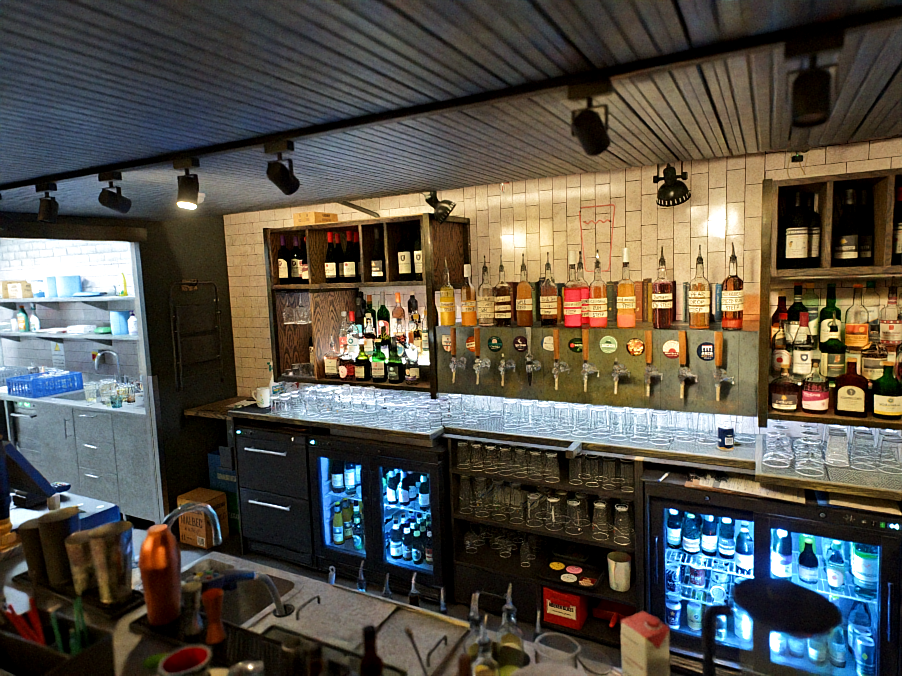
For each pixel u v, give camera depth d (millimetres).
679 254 2931
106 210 3299
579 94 1248
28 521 1608
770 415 2383
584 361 2634
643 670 1199
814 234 2359
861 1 963
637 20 989
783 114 1689
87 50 1033
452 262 3351
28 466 2047
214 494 4112
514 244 3346
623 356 2655
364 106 1424
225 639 1271
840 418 2279
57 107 1358
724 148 2161
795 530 2315
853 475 2280
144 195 2772
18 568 1661
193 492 4169
